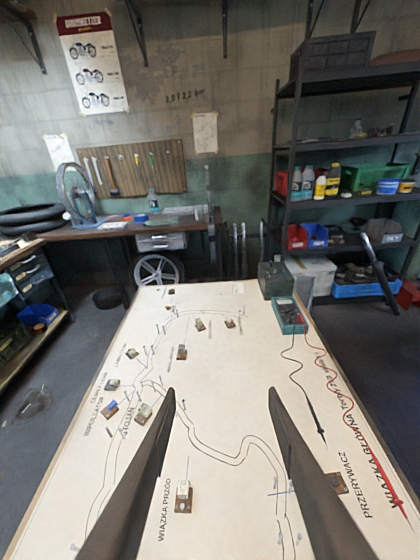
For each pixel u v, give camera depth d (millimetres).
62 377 1714
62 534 423
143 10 1692
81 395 1571
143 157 2166
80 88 1921
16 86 1920
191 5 1678
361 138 1538
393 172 1963
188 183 2297
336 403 590
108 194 2339
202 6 1680
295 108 1424
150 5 1679
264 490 454
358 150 2140
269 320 884
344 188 2032
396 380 1481
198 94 1939
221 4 1666
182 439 546
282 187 1956
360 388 1454
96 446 548
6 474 1204
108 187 2304
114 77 1883
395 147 2006
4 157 2189
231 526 415
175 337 845
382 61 1395
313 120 2025
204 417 586
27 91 1936
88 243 2631
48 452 1279
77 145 2137
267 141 2109
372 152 2148
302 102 1961
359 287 2056
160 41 1776
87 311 2426
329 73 1338
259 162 2198
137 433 566
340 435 527
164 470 496
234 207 2414
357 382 1491
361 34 1318
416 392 1403
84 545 76
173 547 399
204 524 420
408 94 1842
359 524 404
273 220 2482
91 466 513
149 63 1840
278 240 2114
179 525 421
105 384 695
